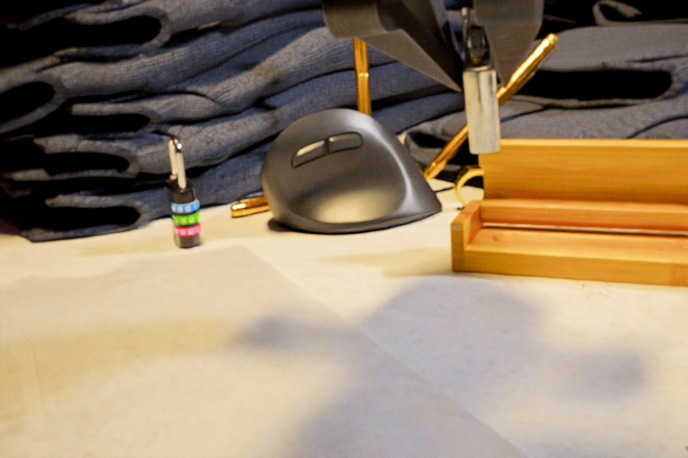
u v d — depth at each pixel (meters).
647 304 0.351
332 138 0.465
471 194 0.534
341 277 0.407
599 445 0.254
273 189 0.470
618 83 0.615
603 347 0.316
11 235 0.519
